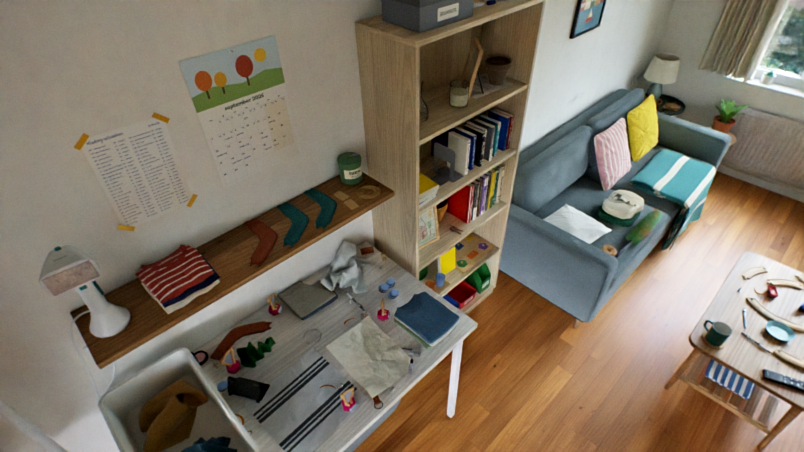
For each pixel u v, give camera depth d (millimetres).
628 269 2607
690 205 2905
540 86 2689
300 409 1525
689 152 3417
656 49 3851
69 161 1126
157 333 1256
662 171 3129
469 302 2785
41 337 1282
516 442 2214
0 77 961
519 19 1869
